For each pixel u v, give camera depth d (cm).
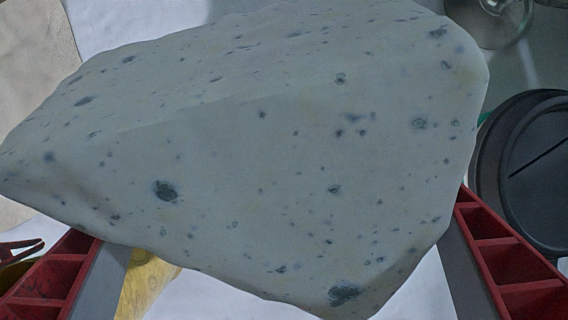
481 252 8.8
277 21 10.0
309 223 8.7
